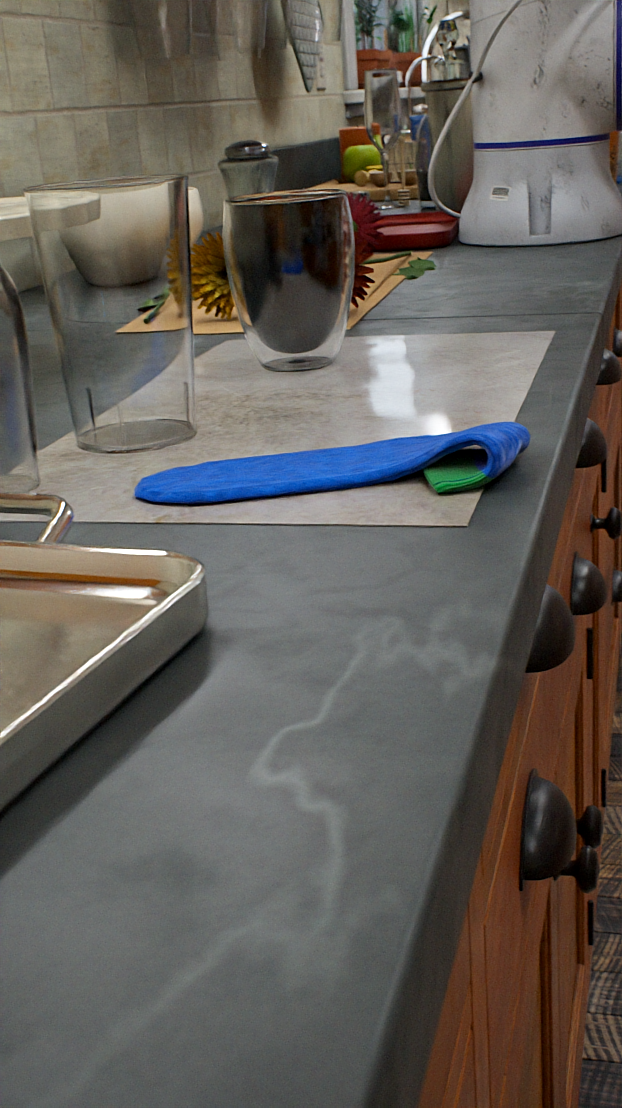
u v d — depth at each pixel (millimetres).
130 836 329
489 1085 612
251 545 541
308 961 276
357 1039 252
